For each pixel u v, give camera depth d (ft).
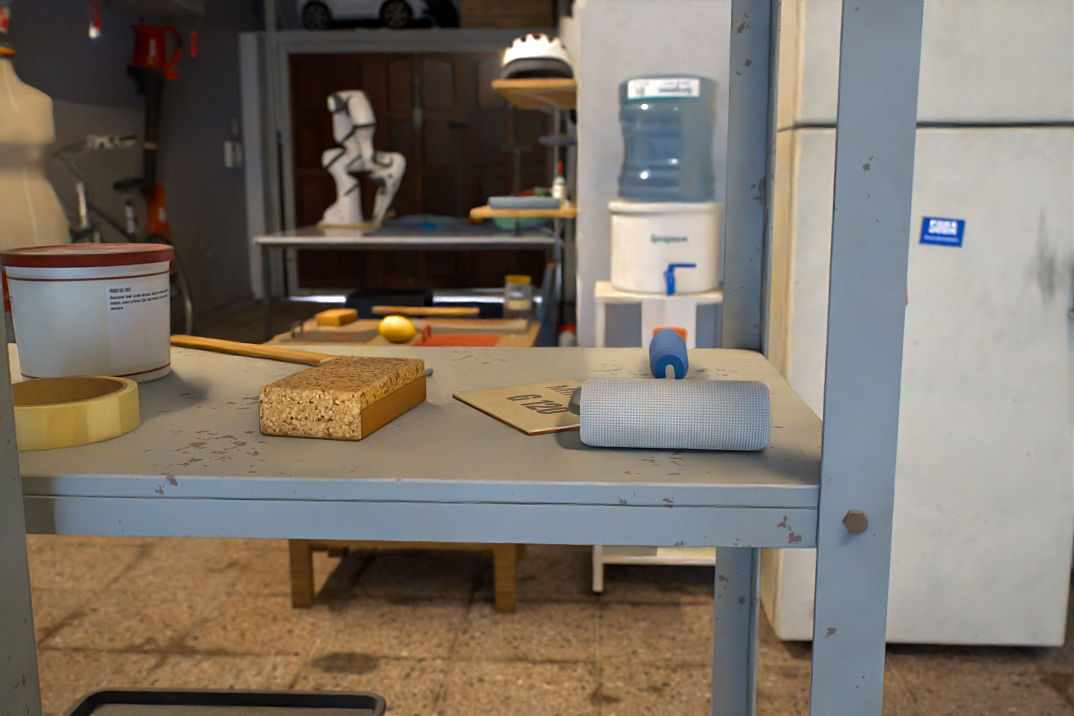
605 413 1.750
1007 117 6.150
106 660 6.837
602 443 1.782
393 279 26.689
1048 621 6.675
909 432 6.513
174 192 21.392
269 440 1.864
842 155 1.483
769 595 7.114
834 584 1.596
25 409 1.781
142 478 1.648
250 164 25.609
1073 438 6.458
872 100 1.468
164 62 19.223
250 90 25.291
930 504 6.586
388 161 16.434
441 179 26.202
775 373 2.484
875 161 1.482
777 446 1.814
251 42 25.088
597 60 8.289
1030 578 6.632
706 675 6.611
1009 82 6.112
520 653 6.922
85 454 1.773
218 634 7.221
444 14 25.943
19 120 11.187
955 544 6.622
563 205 9.221
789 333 6.469
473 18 25.559
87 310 2.275
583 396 1.769
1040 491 6.529
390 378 1.982
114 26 18.703
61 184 16.905
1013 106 6.134
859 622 1.605
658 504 1.605
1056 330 6.348
